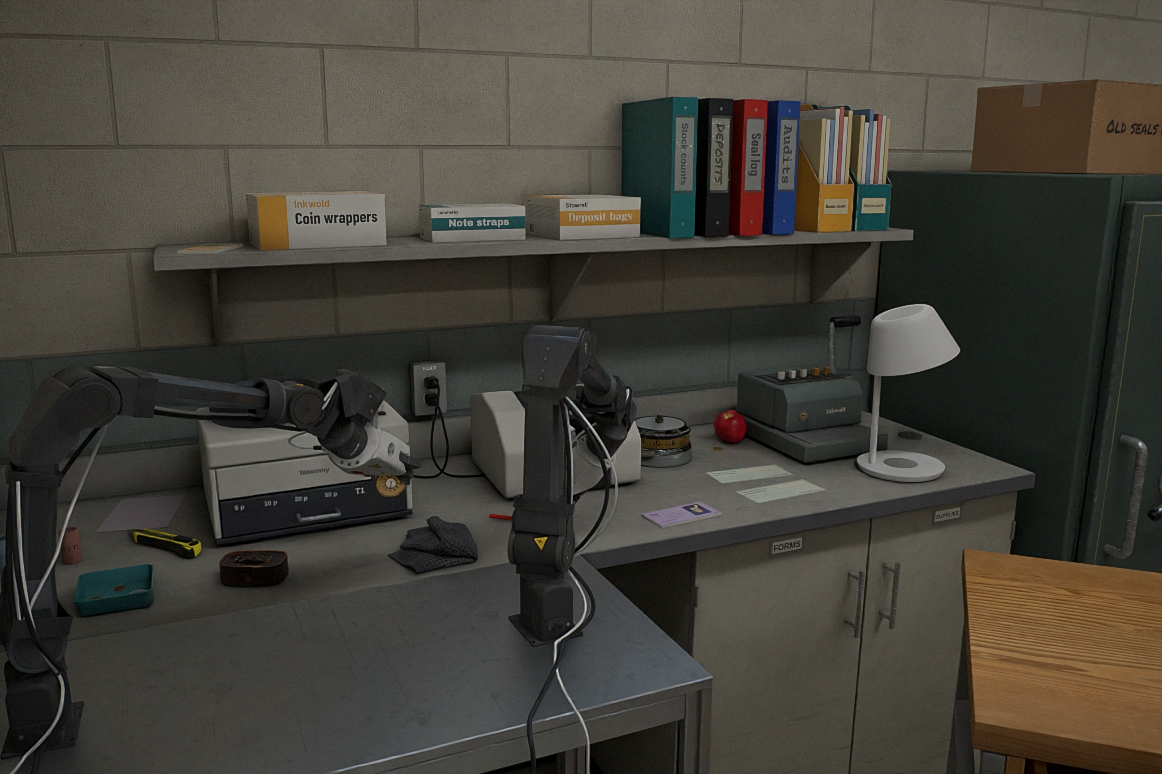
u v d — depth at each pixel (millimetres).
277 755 1056
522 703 1162
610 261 2261
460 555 1594
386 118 1979
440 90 2011
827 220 2172
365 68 1940
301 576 1553
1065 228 2016
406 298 2083
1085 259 1978
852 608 1981
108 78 1759
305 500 1702
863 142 2181
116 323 1860
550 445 1284
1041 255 2080
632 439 1960
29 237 1765
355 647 1294
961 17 2513
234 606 1447
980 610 1256
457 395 2182
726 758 1934
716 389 2447
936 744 2191
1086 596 1294
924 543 2024
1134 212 1904
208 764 1038
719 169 2015
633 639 1318
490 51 2034
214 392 1156
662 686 1200
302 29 1875
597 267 2250
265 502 1672
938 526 2029
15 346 1796
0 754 1050
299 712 1140
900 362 1953
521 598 1336
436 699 1170
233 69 1841
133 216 1829
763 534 1797
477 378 2192
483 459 2023
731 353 2458
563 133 2142
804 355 2554
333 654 1275
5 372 1799
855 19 2382
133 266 1849
